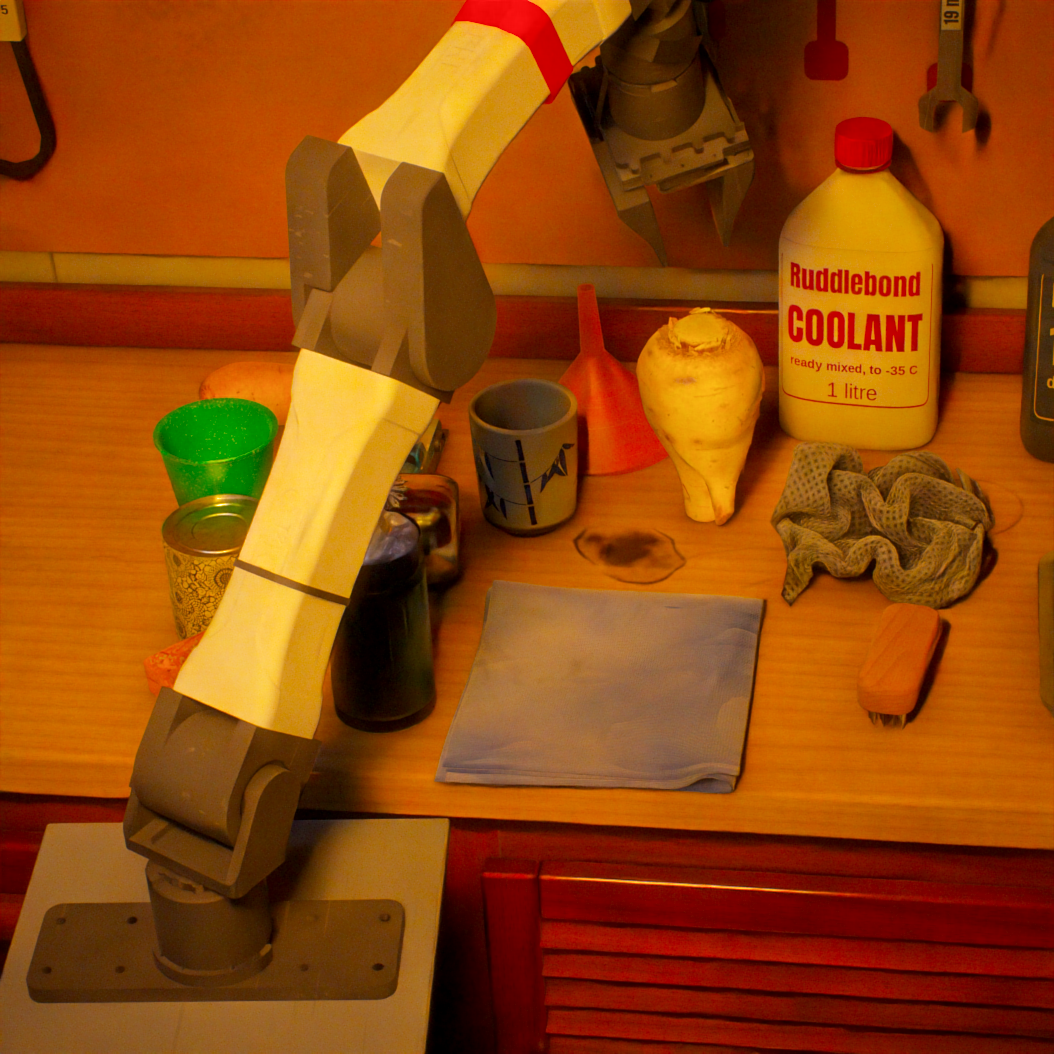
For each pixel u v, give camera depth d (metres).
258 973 1.445
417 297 1.368
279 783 1.397
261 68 1.980
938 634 1.719
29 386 2.086
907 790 1.626
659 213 2.001
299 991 1.436
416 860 1.532
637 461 1.942
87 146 2.037
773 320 2.033
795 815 1.635
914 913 1.666
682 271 2.042
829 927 1.682
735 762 1.635
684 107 1.582
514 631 1.770
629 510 1.900
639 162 1.600
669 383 1.794
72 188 2.059
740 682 1.711
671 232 2.008
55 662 1.777
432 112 1.384
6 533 1.911
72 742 1.703
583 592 1.791
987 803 1.613
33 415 2.049
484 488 1.855
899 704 1.657
